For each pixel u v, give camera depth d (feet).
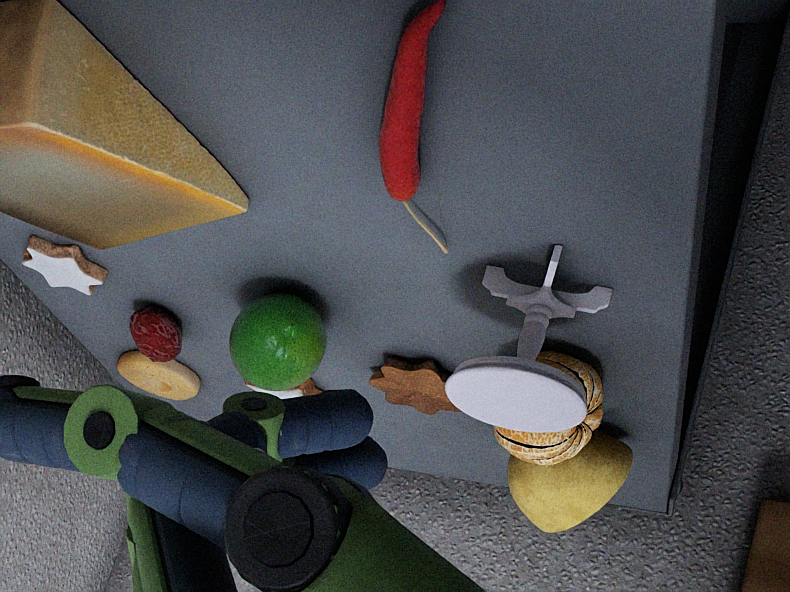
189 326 2.119
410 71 1.153
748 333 2.432
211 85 1.355
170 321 2.058
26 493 2.473
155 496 0.589
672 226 1.333
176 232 1.760
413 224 1.514
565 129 1.225
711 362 2.444
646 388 1.762
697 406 2.256
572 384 1.418
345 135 1.366
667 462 2.018
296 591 0.533
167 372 2.313
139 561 0.639
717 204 2.444
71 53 1.307
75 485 2.652
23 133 1.313
